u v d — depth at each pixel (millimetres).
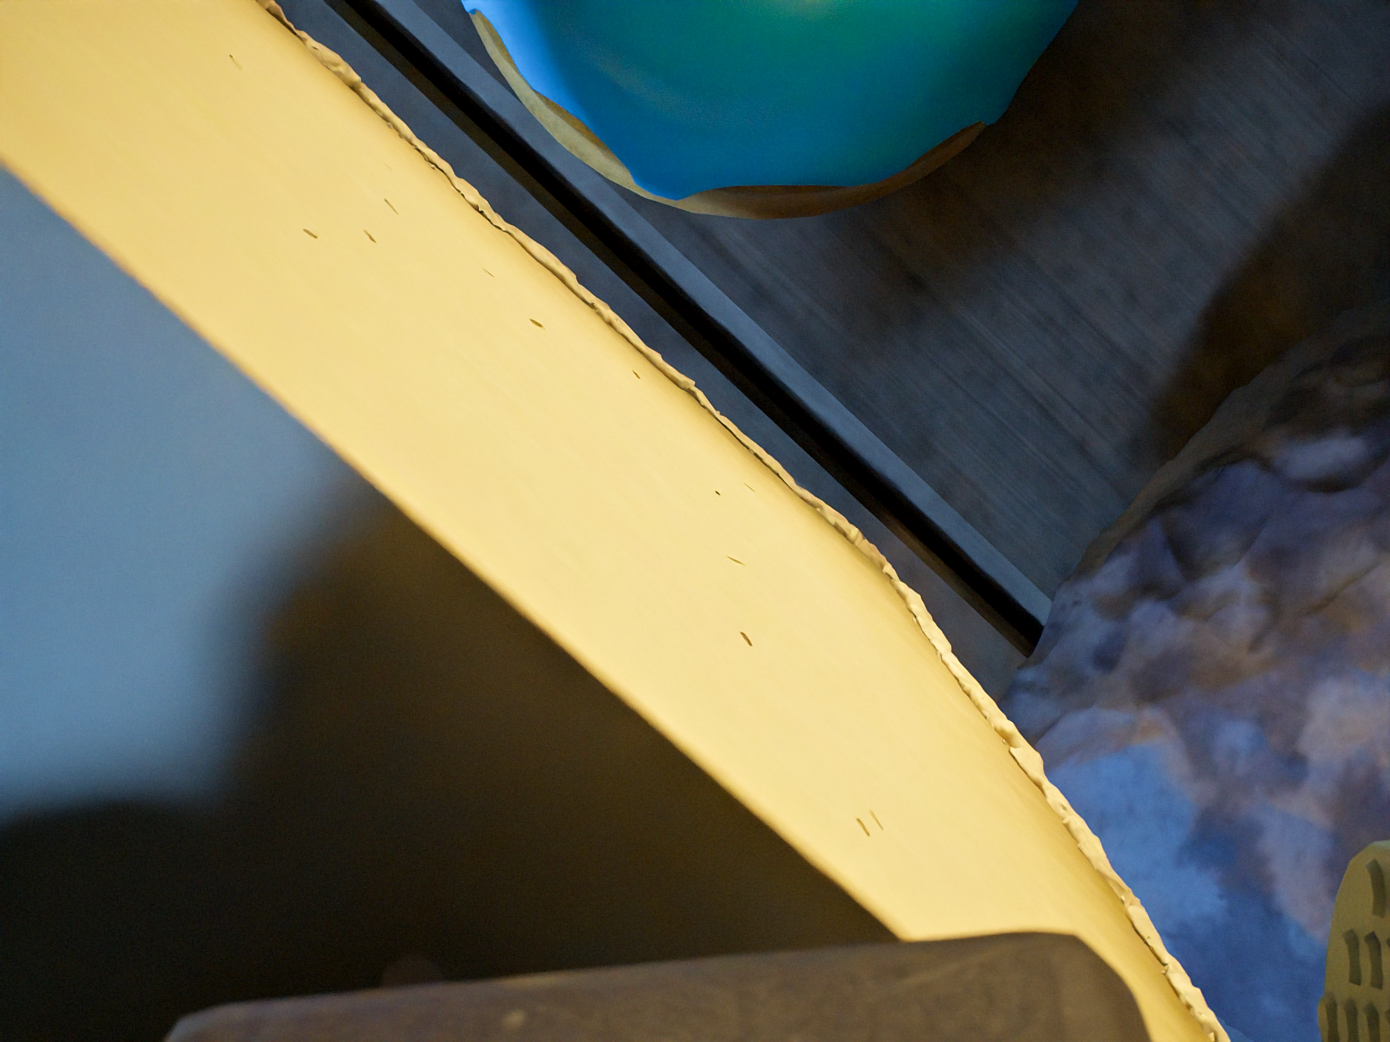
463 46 305
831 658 170
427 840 115
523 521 128
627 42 278
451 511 117
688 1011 66
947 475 311
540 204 304
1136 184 325
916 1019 64
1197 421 321
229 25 196
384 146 208
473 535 116
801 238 312
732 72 279
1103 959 67
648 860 117
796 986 66
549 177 309
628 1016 66
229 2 207
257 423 110
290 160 165
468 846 115
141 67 150
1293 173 331
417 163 217
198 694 112
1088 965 66
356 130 202
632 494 162
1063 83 325
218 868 114
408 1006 67
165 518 110
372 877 115
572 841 116
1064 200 322
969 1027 64
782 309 310
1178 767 262
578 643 115
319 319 129
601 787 115
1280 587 267
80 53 139
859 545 241
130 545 110
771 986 66
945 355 314
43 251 107
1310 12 337
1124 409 319
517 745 115
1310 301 329
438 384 141
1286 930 255
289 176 159
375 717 114
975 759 184
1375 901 134
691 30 279
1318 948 253
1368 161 335
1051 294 319
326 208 160
